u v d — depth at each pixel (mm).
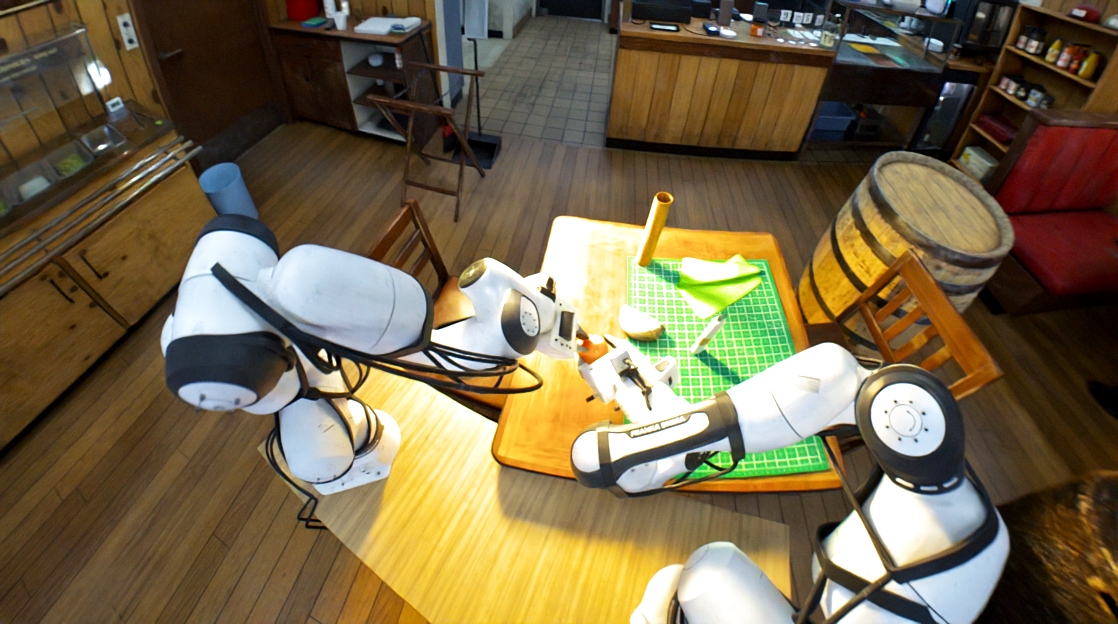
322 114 2572
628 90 2415
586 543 316
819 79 2067
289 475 369
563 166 2427
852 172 2104
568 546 313
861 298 789
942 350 460
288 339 238
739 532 296
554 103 3220
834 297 948
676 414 319
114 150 972
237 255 269
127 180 983
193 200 1296
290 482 333
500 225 1925
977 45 1703
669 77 2315
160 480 468
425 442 494
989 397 573
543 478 435
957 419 130
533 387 274
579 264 940
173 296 1114
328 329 254
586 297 835
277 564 387
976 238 638
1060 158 820
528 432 501
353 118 2492
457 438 511
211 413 719
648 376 455
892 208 829
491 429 536
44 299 562
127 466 461
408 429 516
